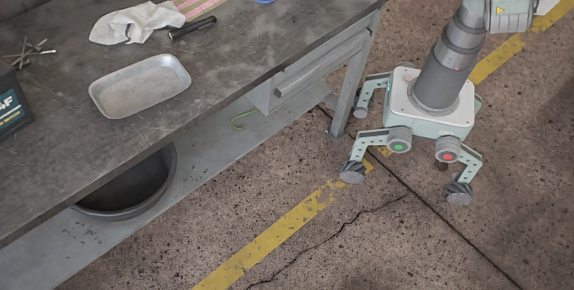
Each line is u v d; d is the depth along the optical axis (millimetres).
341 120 2486
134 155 1445
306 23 1742
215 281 2199
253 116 2362
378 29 2986
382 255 2319
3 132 1409
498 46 2998
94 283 2155
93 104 1514
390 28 2998
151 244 2254
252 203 2388
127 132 1478
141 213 2061
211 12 1728
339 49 1934
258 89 1857
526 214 2484
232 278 2211
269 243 2301
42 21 1646
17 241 1994
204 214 2342
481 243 2391
